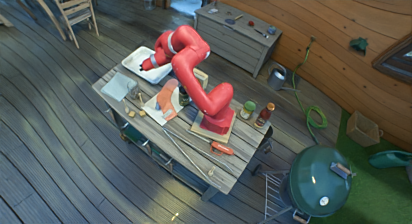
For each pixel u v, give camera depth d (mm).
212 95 747
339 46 1880
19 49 2247
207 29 2305
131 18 2913
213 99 733
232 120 1031
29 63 2118
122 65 1170
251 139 999
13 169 1382
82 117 1804
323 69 2262
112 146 1699
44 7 1997
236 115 1069
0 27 2457
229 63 2516
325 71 2259
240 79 2379
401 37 1459
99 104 1926
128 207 1412
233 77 2382
